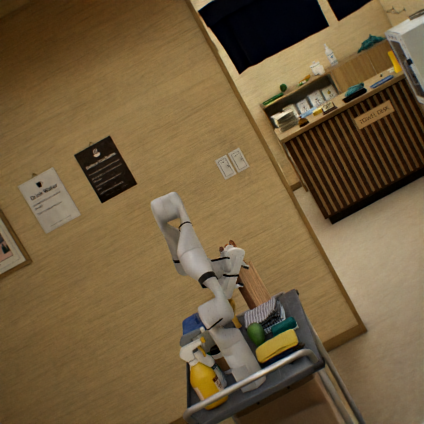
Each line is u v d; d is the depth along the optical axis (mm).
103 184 5584
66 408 5849
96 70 5461
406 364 5172
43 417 5855
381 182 8046
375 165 8004
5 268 5655
